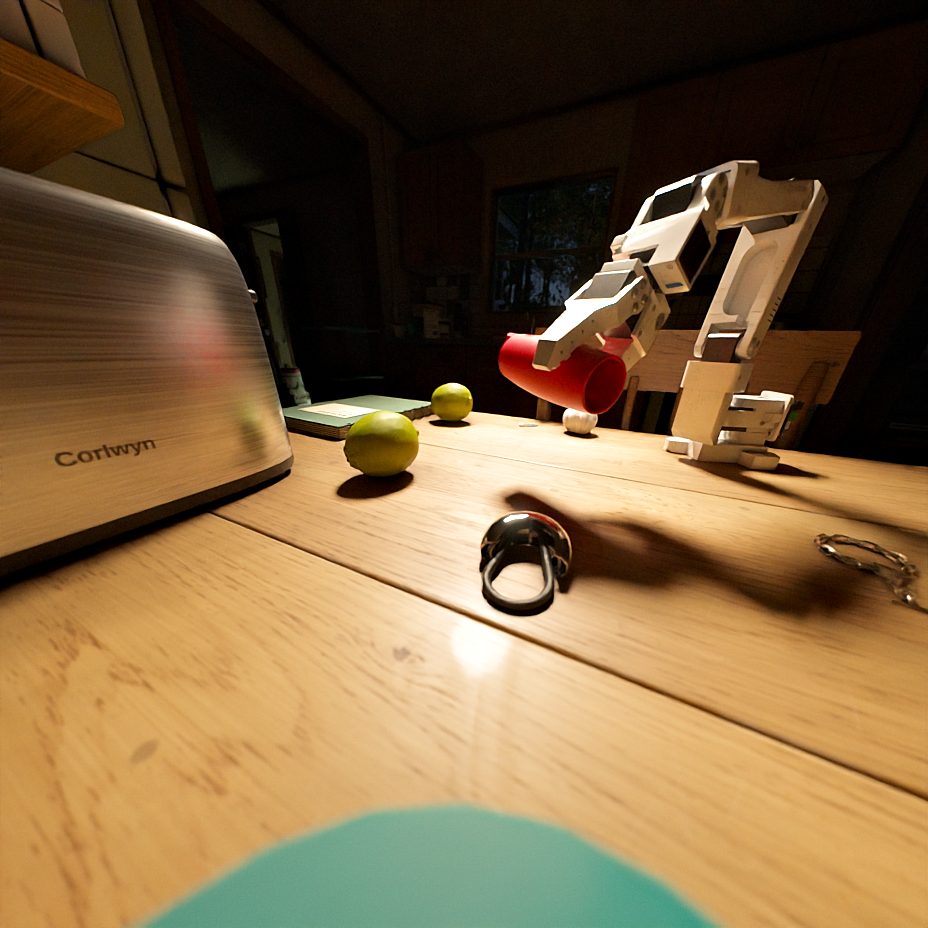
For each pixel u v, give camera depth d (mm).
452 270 2563
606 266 227
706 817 90
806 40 1564
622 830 87
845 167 1550
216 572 177
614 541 217
